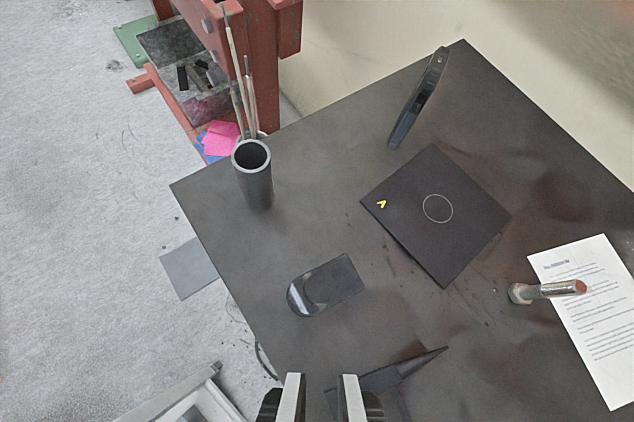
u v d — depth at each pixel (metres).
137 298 1.096
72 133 1.324
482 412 0.299
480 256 0.361
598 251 0.375
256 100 0.681
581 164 0.426
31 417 0.942
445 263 0.348
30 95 1.378
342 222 0.362
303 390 0.093
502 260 0.361
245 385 1.023
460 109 0.445
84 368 1.002
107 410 0.965
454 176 0.393
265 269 0.334
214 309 1.104
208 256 0.338
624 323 0.344
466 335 0.325
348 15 0.820
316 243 0.350
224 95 1.156
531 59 0.505
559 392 0.312
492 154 0.419
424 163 0.397
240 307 0.317
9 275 1.089
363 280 0.338
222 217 0.352
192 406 0.790
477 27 0.551
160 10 1.189
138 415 0.478
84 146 1.305
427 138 0.420
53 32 1.528
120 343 1.038
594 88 0.454
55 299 1.072
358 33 0.823
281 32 0.552
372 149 0.405
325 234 0.355
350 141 0.407
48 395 0.967
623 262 0.374
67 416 0.951
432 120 0.433
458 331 0.326
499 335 0.328
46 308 1.059
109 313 1.070
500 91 0.466
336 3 0.835
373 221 0.366
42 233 1.154
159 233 1.192
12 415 0.940
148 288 1.112
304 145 0.399
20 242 1.134
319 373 0.300
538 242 0.374
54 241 1.146
